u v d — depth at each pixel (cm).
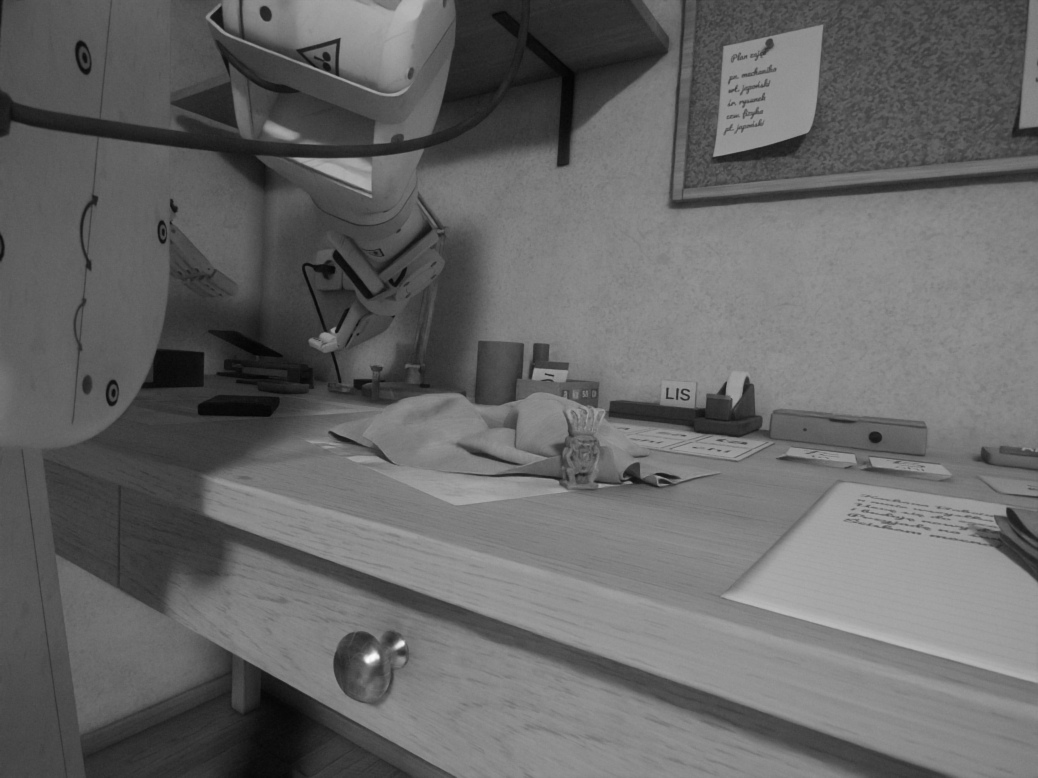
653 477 38.3
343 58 36.0
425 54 37.0
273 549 37.7
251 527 32.4
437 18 36.6
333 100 37.9
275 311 137.8
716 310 83.7
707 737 23.0
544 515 30.3
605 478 38.0
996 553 27.6
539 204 98.8
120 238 24.1
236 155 132.5
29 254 18.4
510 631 27.9
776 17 77.3
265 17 35.9
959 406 68.9
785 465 50.4
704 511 33.0
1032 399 65.3
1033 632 19.1
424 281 75.7
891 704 16.3
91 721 117.5
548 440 42.2
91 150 21.6
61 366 20.4
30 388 18.8
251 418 60.5
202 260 58.2
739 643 18.5
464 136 106.9
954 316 68.9
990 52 65.5
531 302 100.2
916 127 69.4
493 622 28.5
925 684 15.9
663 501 34.8
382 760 120.5
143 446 42.3
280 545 37.3
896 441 62.1
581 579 21.8
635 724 24.6
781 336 79.2
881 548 27.7
